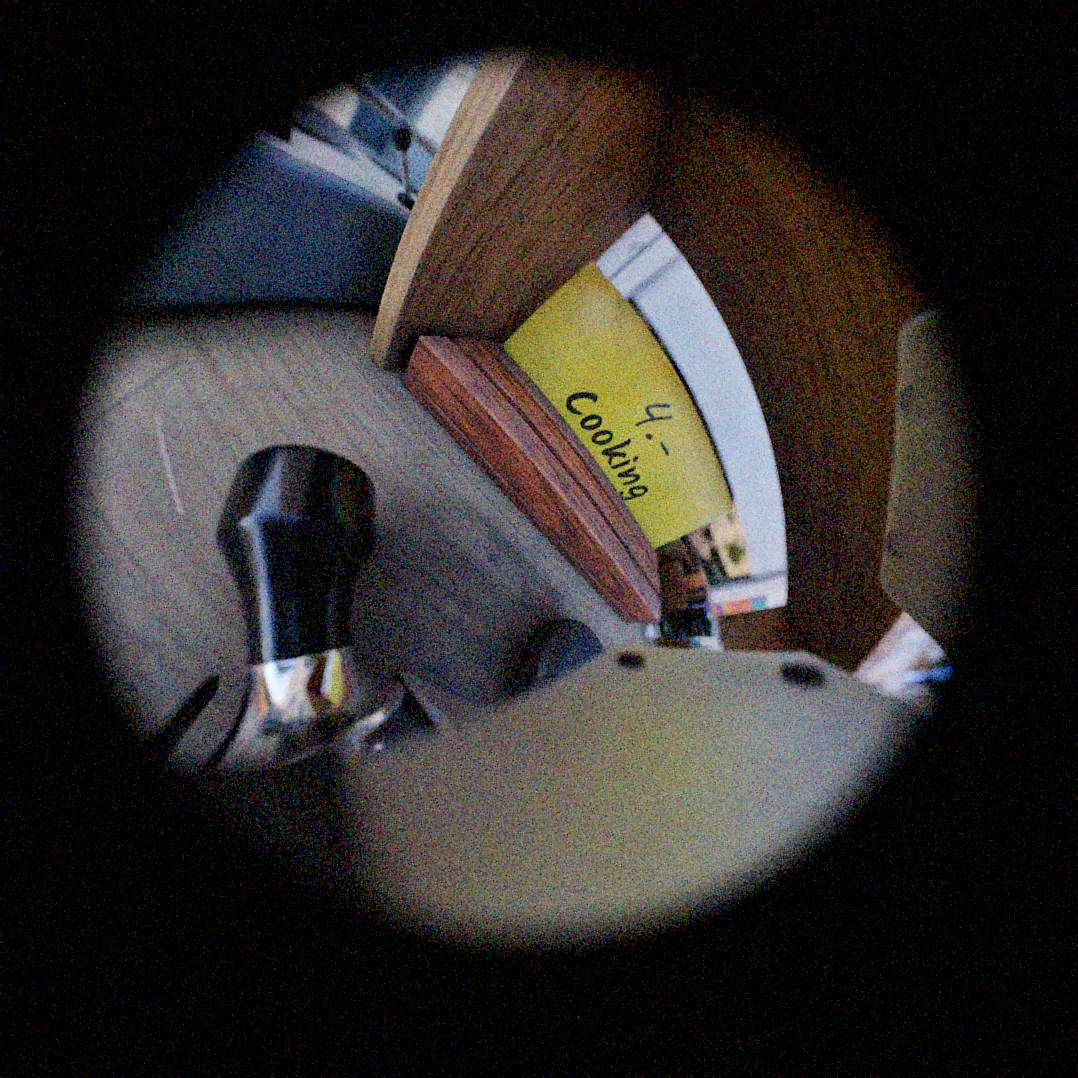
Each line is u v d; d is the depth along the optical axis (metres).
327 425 0.077
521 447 0.114
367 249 0.071
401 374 0.118
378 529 0.080
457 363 0.104
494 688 0.083
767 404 0.139
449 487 0.114
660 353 0.136
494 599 0.105
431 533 0.097
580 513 0.129
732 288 0.092
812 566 0.149
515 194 0.052
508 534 0.131
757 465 0.590
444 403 0.114
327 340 0.086
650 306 0.474
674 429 0.164
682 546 0.298
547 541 0.154
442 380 0.105
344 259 0.068
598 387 0.165
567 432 0.171
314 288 0.069
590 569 0.156
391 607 0.071
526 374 0.166
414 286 0.072
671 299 0.436
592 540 0.135
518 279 0.114
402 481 0.096
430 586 0.086
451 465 0.121
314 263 0.059
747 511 0.703
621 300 0.123
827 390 0.067
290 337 0.070
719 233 0.065
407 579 0.080
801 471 0.128
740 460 0.615
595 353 0.151
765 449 0.546
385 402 0.103
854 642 0.084
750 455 0.586
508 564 0.122
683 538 1.967
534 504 0.136
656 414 0.163
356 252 0.069
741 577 0.923
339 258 0.065
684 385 2.905
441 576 0.092
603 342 0.144
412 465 0.103
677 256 0.349
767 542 0.724
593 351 0.150
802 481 0.131
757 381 0.136
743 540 3.358
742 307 0.096
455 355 0.106
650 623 0.207
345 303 0.102
